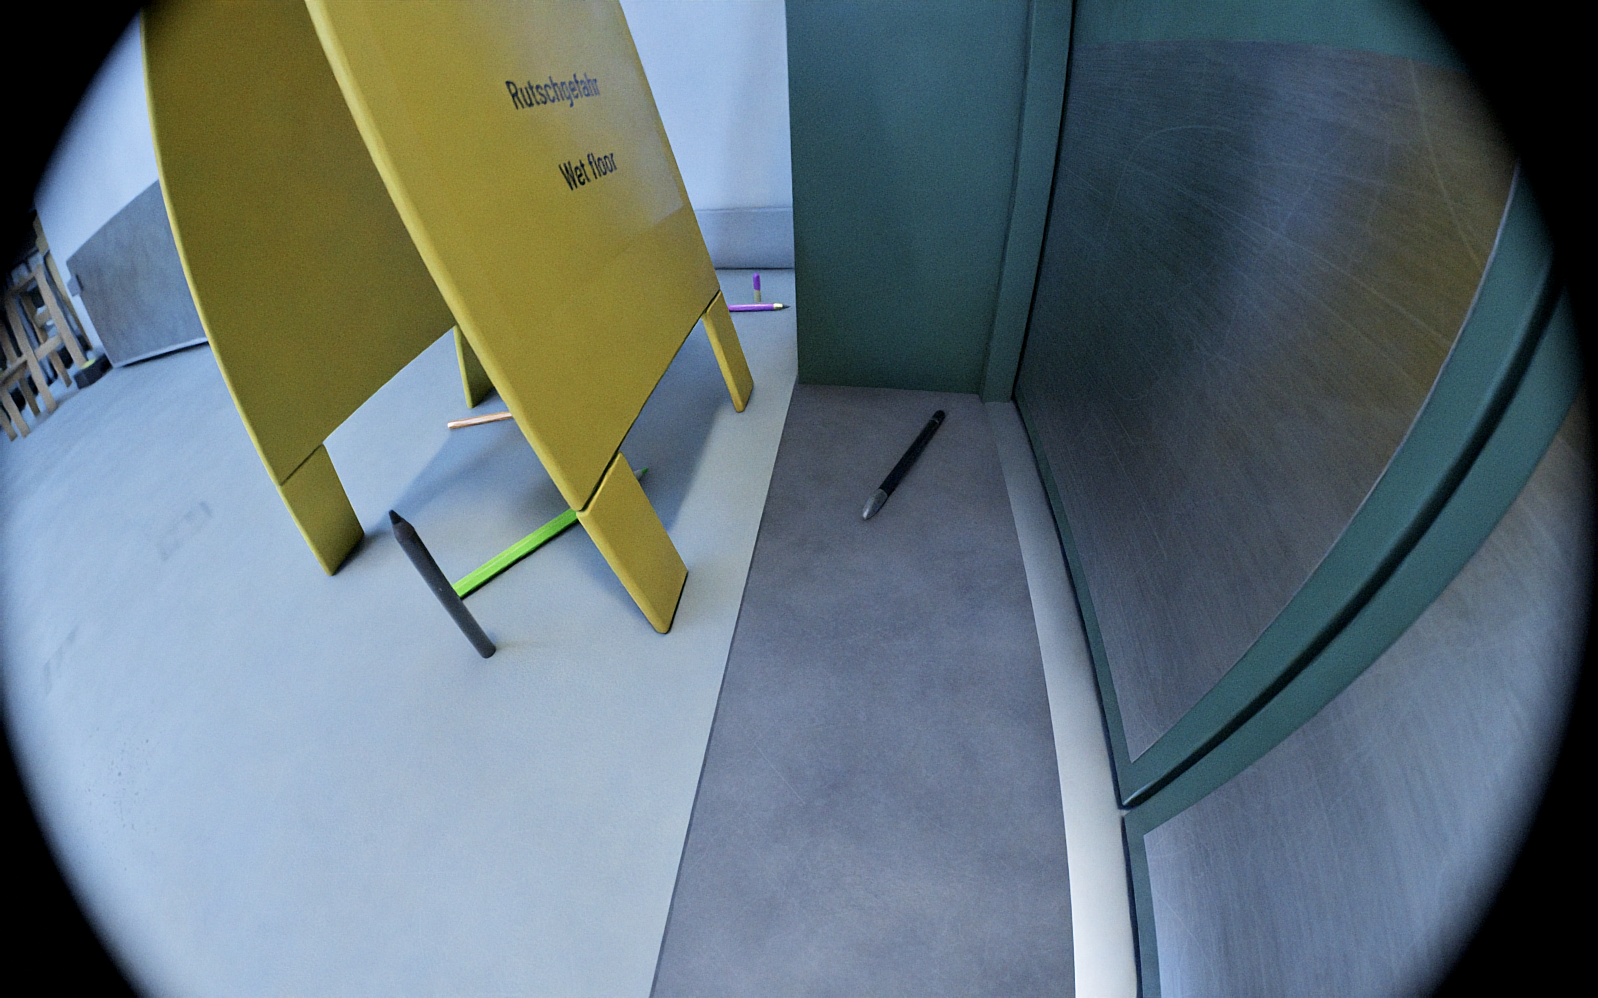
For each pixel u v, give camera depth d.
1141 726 0.204
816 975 0.176
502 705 0.275
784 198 0.698
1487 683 0.054
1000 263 0.398
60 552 0.373
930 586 0.325
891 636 0.300
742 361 0.482
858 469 0.409
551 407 0.228
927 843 0.216
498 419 0.489
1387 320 0.086
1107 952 0.167
